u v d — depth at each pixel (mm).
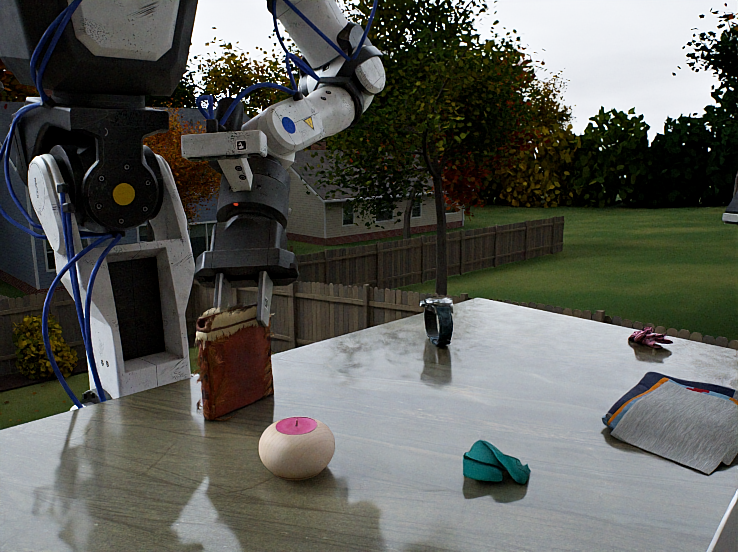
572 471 587
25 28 714
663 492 550
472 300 1245
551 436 659
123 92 810
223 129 767
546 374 839
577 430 673
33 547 476
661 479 572
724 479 571
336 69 984
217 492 554
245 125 814
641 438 639
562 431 670
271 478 577
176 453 625
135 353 876
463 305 1206
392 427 682
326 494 550
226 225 753
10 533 493
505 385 801
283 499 543
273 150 797
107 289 797
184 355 868
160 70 804
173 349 887
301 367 869
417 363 884
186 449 633
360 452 626
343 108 950
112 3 731
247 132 677
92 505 533
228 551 472
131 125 814
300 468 560
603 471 587
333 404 744
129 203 841
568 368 861
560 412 719
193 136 683
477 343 973
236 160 708
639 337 949
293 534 493
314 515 519
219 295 725
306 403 747
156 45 780
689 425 630
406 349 945
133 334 872
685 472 584
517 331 1035
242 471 590
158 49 783
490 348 948
